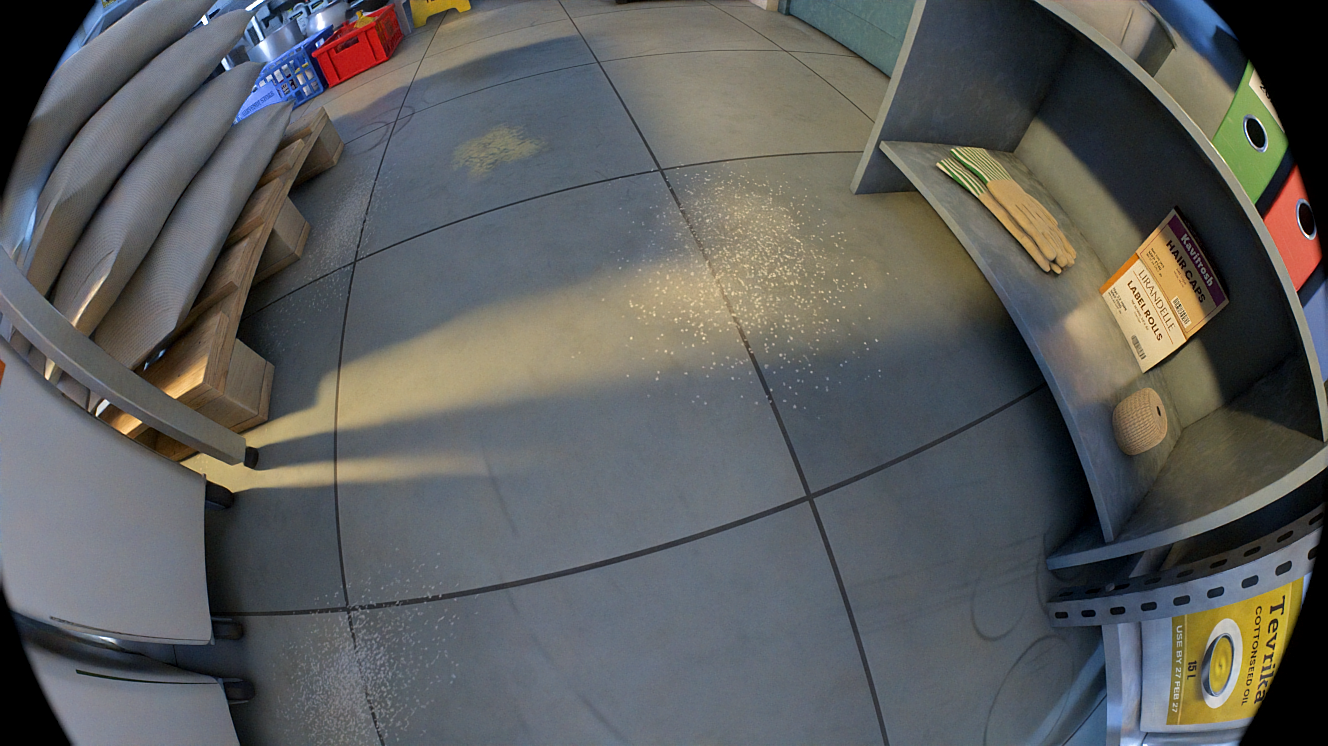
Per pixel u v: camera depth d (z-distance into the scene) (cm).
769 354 48.7
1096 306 38.8
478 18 119.6
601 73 81.5
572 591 38.2
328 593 36.5
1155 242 25.8
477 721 31.9
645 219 58.2
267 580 36.1
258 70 41.0
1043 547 36.9
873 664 33.8
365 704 31.2
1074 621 28.1
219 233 38.3
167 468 26.7
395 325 51.6
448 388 47.4
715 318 50.8
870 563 38.4
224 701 21.3
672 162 64.2
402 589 37.5
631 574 38.9
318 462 43.3
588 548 40.0
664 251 55.5
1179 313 24.7
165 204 25.1
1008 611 34.2
